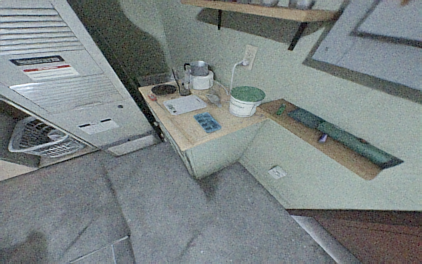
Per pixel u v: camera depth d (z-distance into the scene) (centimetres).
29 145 112.6
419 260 57.1
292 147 68.2
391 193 43.7
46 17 48.1
